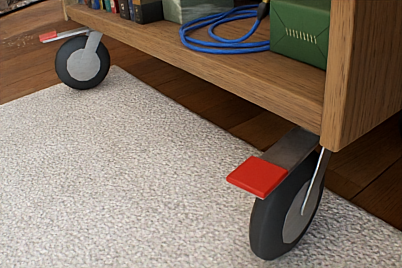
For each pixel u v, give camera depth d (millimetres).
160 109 718
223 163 557
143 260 413
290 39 372
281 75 350
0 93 889
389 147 561
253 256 406
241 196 492
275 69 363
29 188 541
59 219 480
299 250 406
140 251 425
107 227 462
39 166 589
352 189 489
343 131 285
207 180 527
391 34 275
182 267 401
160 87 818
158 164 568
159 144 615
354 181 503
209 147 596
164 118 687
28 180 558
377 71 283
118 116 709
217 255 412
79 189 531
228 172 538
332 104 278
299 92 317
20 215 490
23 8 1923
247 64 379
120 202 501
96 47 783
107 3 642
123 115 711
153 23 549
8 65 1075
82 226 466
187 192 508
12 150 638
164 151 597
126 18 583
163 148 604
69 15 755
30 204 509
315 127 316
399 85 319
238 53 405
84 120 708
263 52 407
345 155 555
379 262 376
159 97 763
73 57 776
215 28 500
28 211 496
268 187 288
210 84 809
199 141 613
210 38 462
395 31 278
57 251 431
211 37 466
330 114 284
